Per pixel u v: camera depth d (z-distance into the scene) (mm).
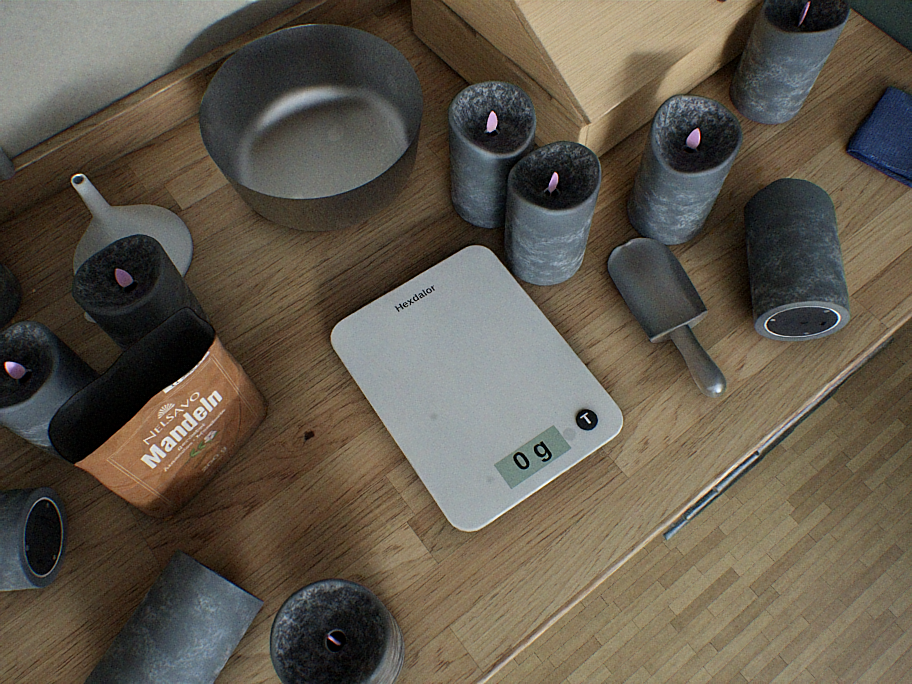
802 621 1467
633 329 716
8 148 740
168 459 582
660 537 1536
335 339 697
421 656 603
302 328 722
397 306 709
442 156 801
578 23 697
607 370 699
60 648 609
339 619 522
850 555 1515
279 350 713
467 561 632
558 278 727
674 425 677
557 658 1447
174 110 806
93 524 649
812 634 1457
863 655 1440
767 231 685
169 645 539
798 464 1592
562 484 657
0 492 601
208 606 552
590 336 714
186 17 758
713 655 1445
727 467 661
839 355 702
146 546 641
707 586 1496
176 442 578
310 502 654
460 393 673
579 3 698
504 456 649
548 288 735
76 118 763
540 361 684
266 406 677
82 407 537
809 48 719
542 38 686
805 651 1445
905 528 1535
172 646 539
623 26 710
